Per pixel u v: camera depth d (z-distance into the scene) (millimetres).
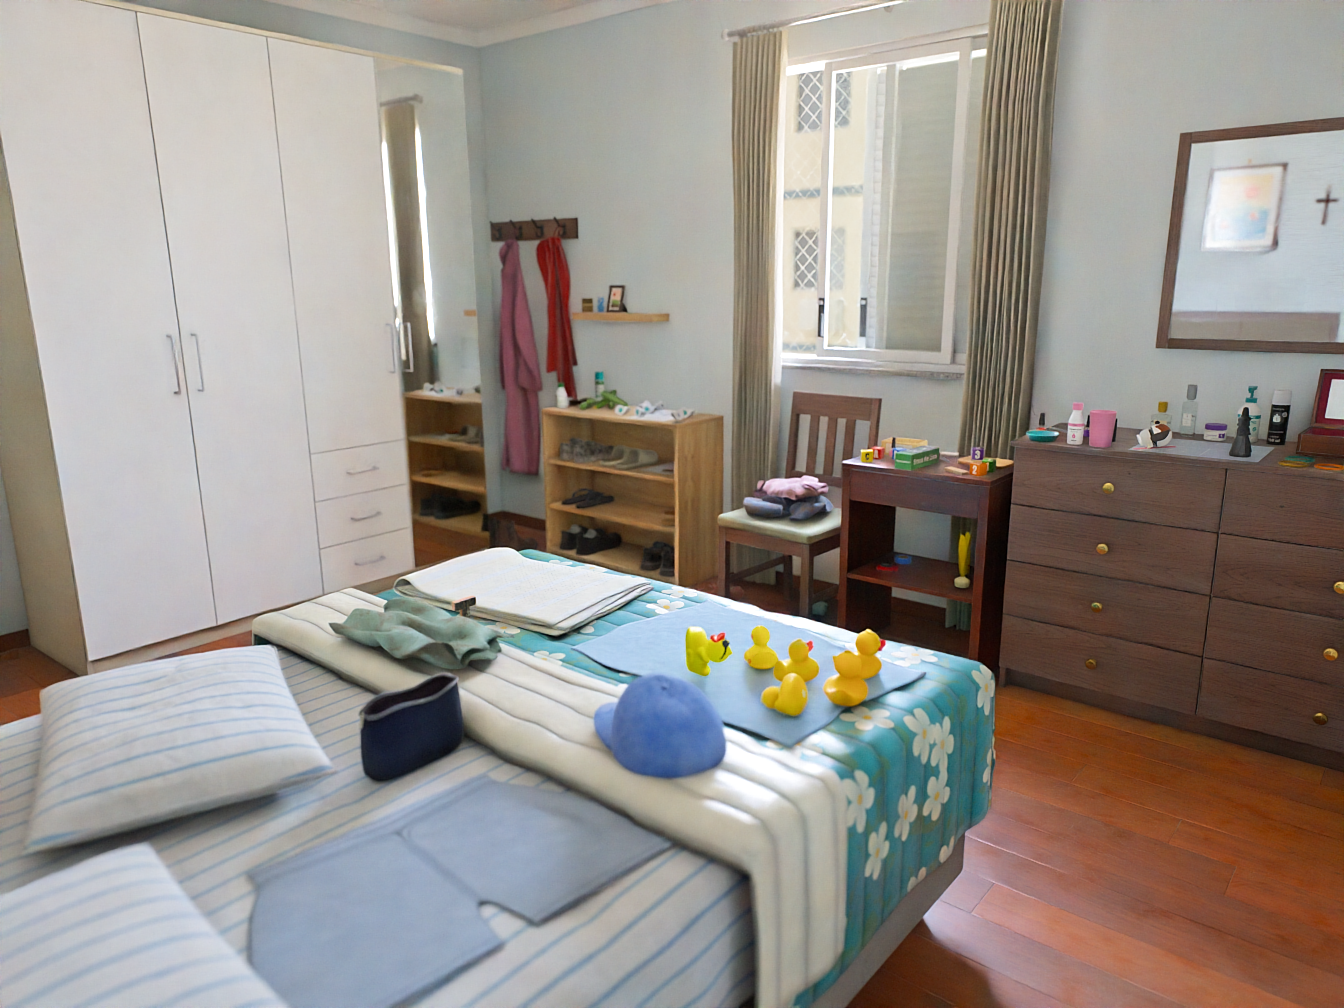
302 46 3636
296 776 1524
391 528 4244
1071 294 3305
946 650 3580
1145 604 2893
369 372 4049
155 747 1514
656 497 4703
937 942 2031
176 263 3398
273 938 1228
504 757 1670
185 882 1352
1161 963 1969
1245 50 2872
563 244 4800
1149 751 2822
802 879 1426
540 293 4970
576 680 1854
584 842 1421
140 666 1840
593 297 4736
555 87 4639
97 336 3239
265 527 3791
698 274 4300
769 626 2200
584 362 4859
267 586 3834
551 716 1706
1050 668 3118
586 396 4895
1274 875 2250
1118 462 2867
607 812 1501
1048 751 2826
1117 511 2894
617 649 2077
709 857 1390
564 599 2340
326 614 2229
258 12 4063
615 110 4430
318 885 1331
